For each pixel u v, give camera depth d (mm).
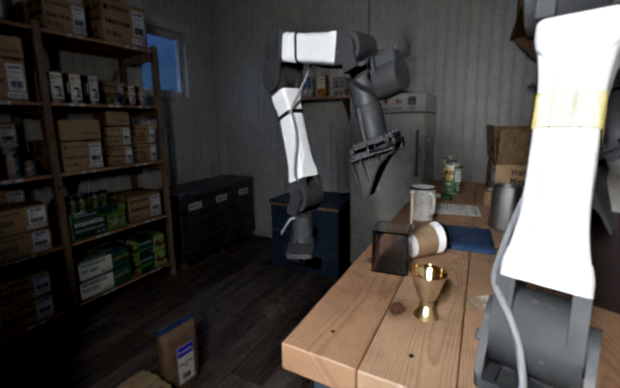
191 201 3096
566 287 254
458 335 497
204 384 1739
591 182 258
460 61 2702
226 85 3917
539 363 259
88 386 1744
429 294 522
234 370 1833
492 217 969
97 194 2568
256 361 1898
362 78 650
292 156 833
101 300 2603
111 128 2456
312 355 464
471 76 2680
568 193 262
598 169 494
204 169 3933
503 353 279
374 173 675
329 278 2881
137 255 2727
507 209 931
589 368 245
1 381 1792
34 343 2102
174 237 3078
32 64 2386
